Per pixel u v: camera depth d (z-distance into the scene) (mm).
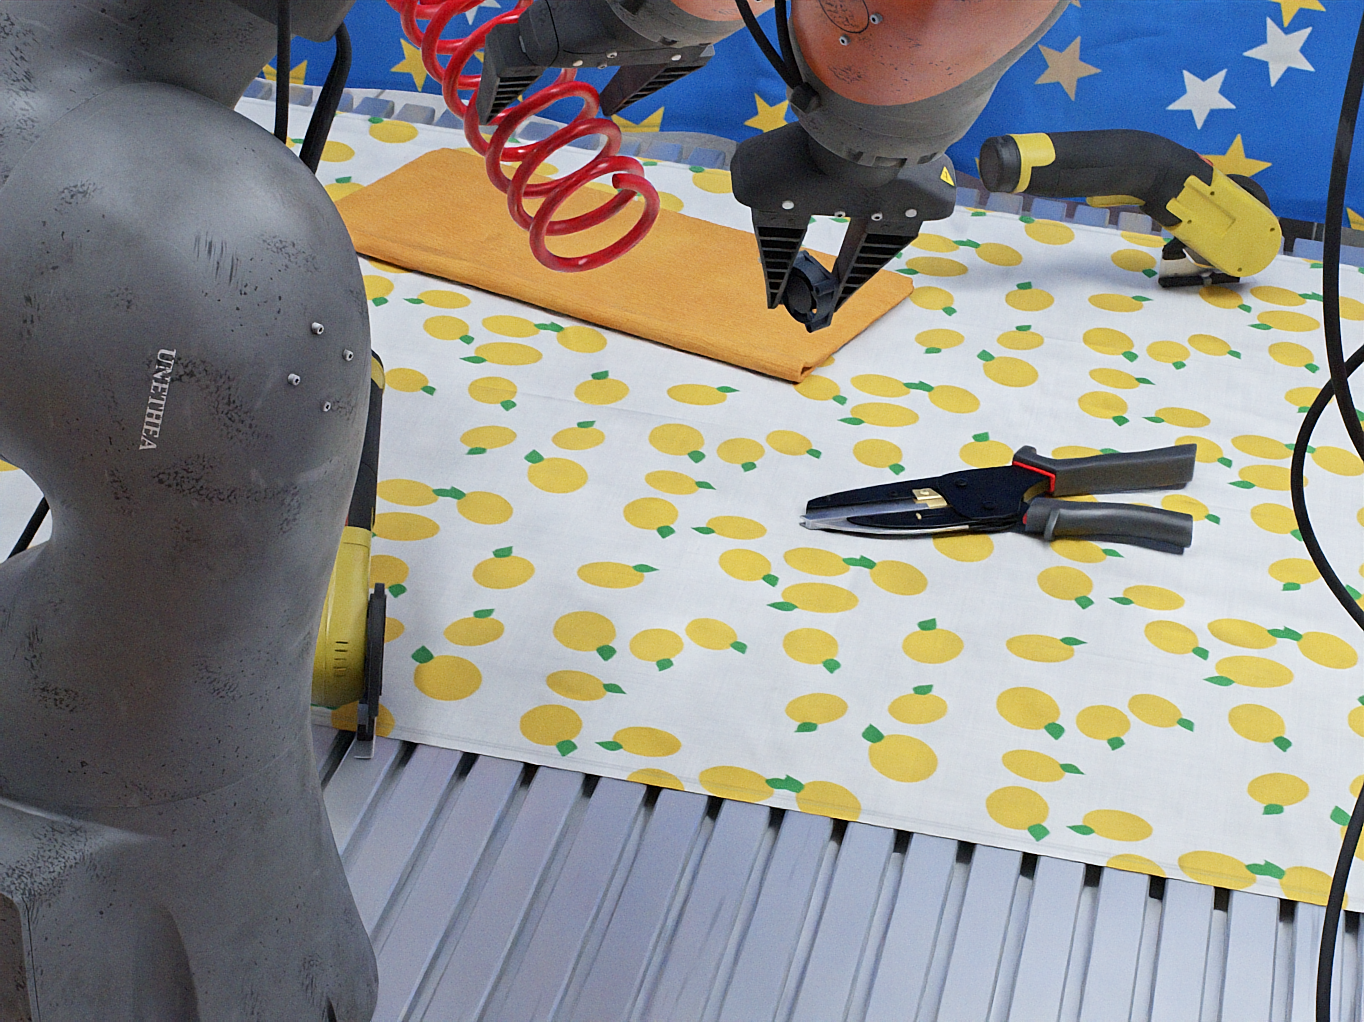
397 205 2311
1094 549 1960
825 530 1953
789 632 1841
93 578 1296
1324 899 1645
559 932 1566
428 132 2471
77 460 1267
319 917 1442
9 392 1263
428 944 1549
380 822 1638
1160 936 1607
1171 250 2313
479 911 1576
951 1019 1531
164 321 1238
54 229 1243
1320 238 3808
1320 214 2457
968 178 2826
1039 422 2110
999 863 1651
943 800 1698
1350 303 2326
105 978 1368
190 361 1243
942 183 1618
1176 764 1749
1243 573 1949
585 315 2180
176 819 1363
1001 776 1723
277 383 1261
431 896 1584
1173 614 1897
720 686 1782
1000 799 1703
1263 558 1968
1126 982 1569
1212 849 1678
